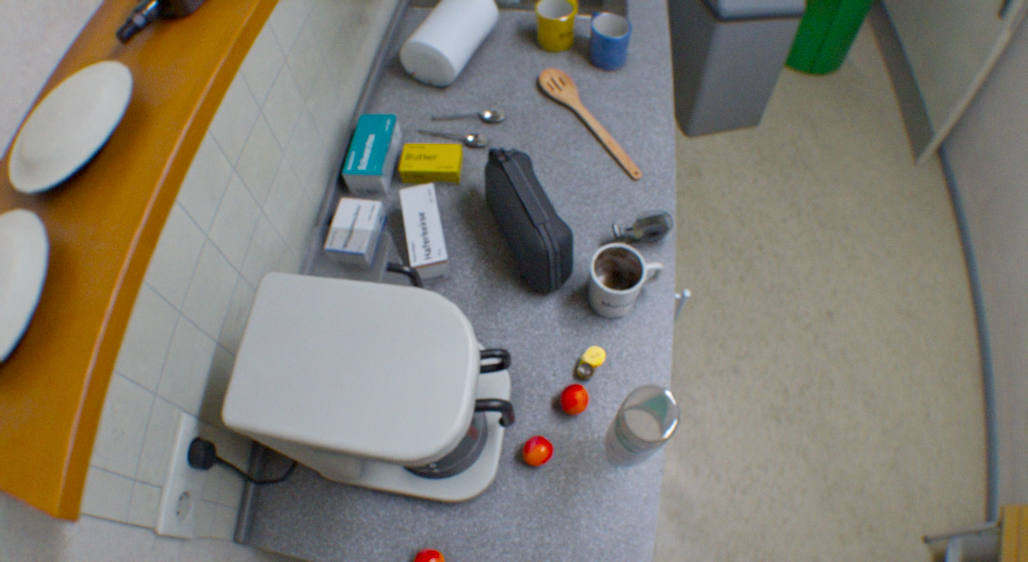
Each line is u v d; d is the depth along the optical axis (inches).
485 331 36.55
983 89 63.50
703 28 66.26
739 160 81.74
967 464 61.22
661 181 39.68
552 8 43.83
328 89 37.65
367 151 39.50
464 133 42.44
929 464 62.24
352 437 20.80
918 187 78.17
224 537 30.63
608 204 39.26
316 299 22.96
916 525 59.50
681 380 70.31
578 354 35.54
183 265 25.10
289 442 21.52
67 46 15.30
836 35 77.59
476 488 31.44
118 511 21.21
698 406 68.91
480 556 31.57
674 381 70.35
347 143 41.64
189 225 25.11
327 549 32.25
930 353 67.92
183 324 25.67
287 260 35.98
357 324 22.42
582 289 37.08
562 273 34.99
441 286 37.91
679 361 71.23
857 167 80.19
